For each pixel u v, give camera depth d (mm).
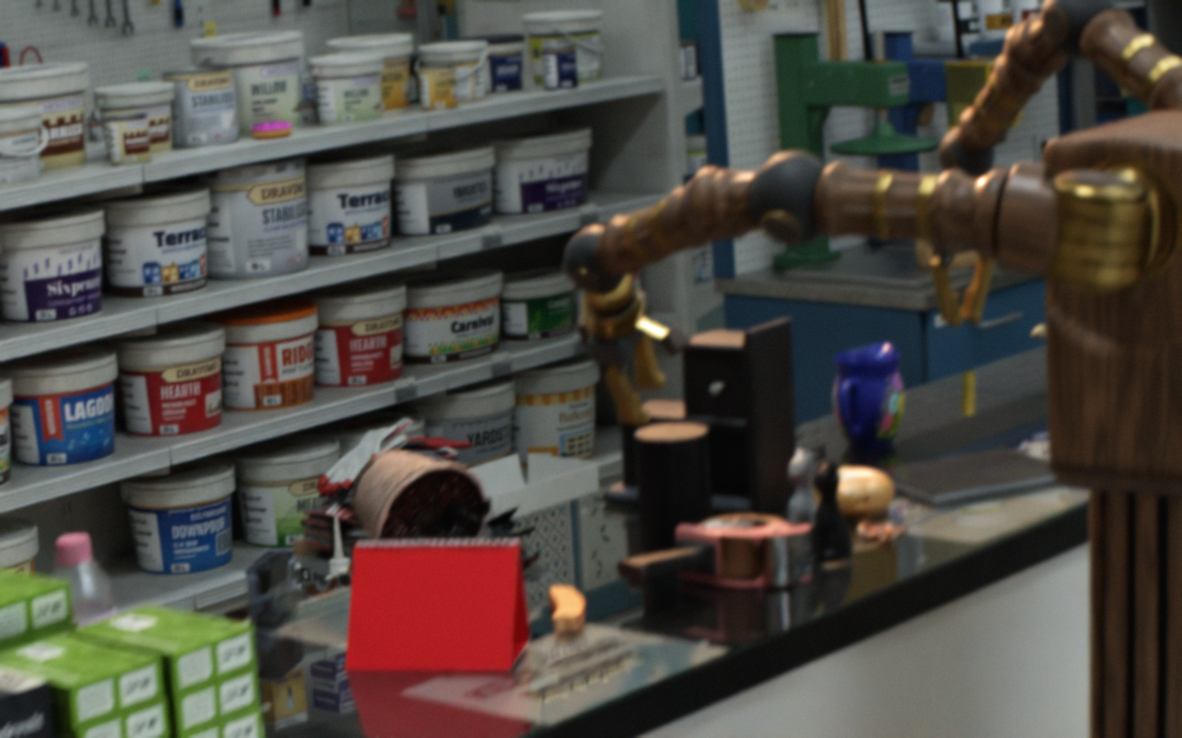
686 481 3170
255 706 2442
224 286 6894
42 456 6667
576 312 7895
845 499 3303
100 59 9287
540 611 3092
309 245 7206
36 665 2369
